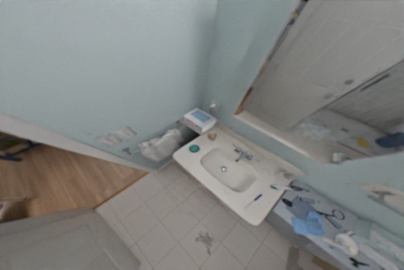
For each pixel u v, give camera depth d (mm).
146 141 860
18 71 272
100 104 447
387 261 621
